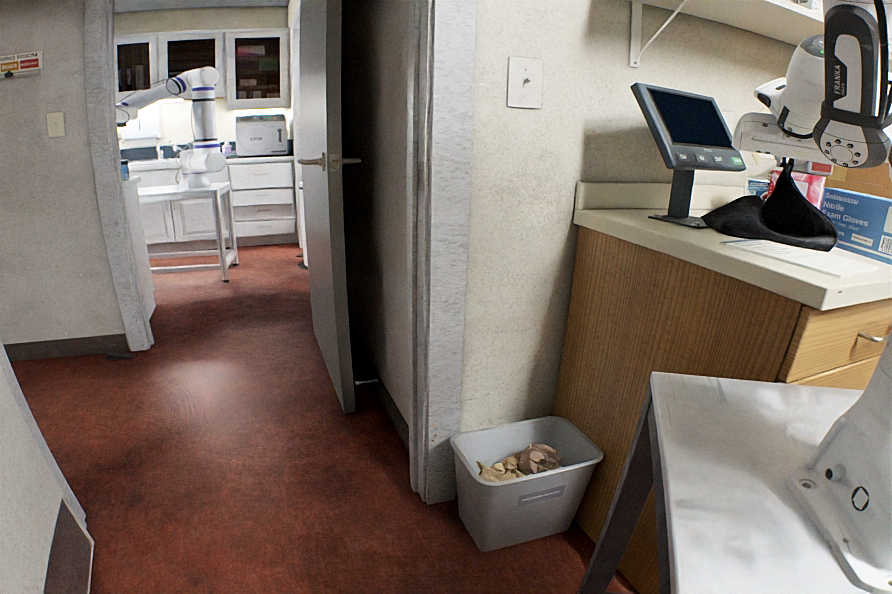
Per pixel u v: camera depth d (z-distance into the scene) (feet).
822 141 1.778
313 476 4.645
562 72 3.120
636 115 3.419
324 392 6.227
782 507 1.198
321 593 3.280
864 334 2.189
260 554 3.619
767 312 2.211
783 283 2.072
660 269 2.887
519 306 3.780
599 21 3.033
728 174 3.908
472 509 3.680
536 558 3.674
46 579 2.388
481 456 4.006
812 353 2.124
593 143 3.410
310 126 5.520
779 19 2.879
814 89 1.818
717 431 1.590
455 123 3.008
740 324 2.376
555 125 3.268
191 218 12.695
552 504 3.658
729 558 1.041
